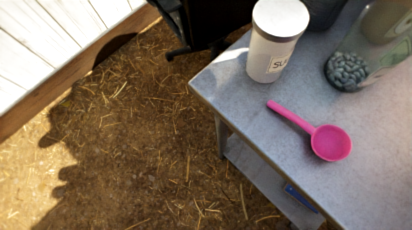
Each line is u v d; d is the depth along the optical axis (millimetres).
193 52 1363
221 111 370
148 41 1490
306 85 377
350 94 367
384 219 299
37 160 1250
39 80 1214
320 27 403
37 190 1190
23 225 1130
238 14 804
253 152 978
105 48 1399
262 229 1064
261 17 270
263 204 1104
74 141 1277
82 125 1309
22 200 1175
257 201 1110
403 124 344
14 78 1100
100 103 1351
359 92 367
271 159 339
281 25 264
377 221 299
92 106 1348
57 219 1132
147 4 1397
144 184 1171
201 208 1115
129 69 1422
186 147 1227
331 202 312
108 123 1303
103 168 1213
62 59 1233
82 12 1130
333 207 310
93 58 1384
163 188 1159
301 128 352
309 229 846
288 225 1058
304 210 884
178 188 1155
